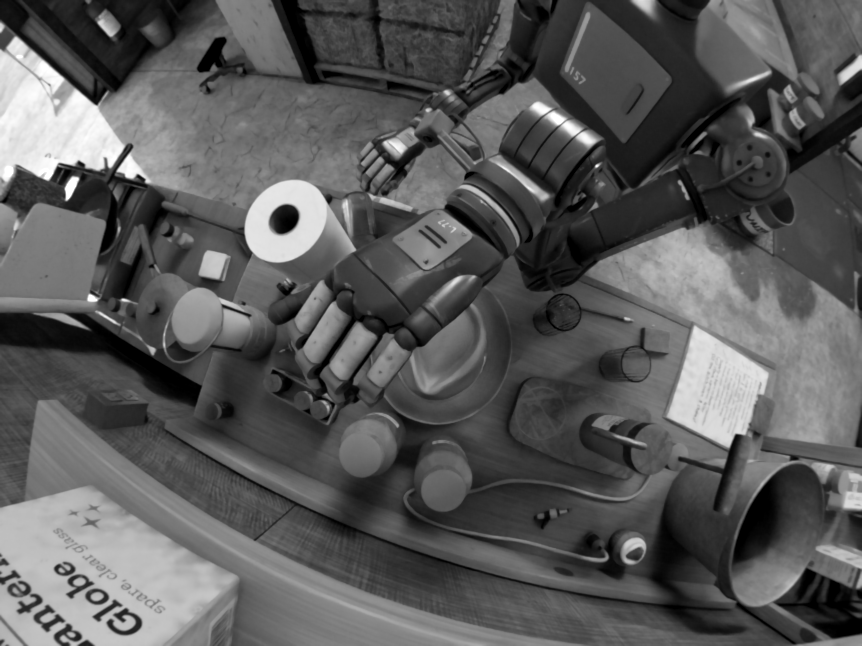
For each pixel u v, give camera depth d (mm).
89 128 1832
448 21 1199
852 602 471
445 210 221
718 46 272
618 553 549
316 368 209
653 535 598
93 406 432
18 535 83
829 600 477
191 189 1695
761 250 1602
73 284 575
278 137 1727
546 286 491
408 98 1749
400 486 627
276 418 648
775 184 282
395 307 189
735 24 934
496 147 1692
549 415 617
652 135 388
